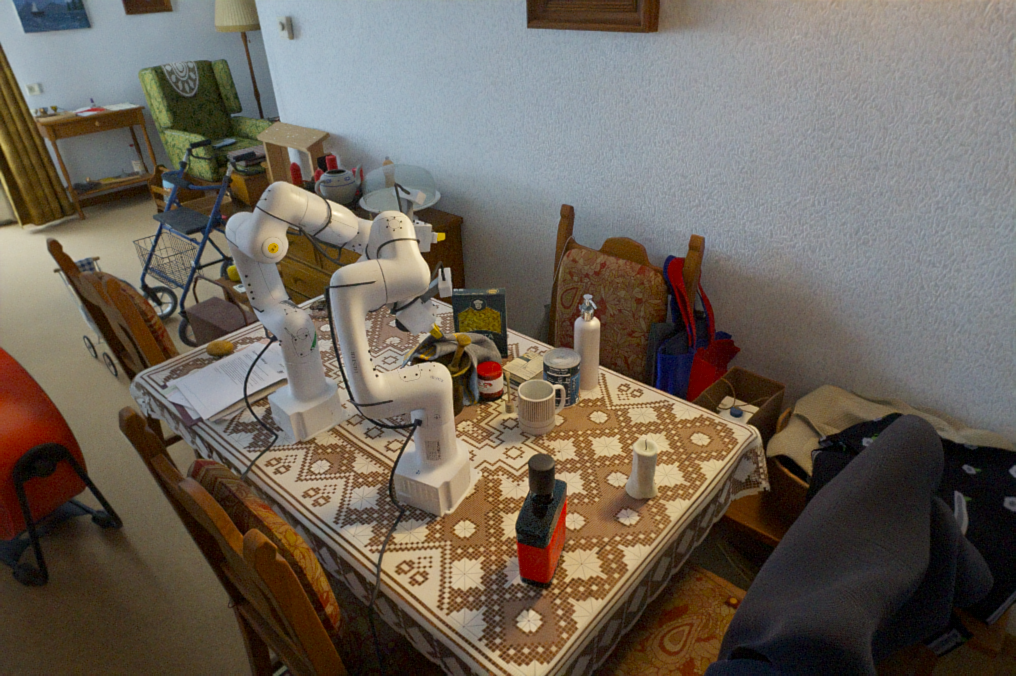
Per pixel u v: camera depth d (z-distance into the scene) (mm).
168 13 5432
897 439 988
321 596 1047
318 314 1919
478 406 1519
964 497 1328
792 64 1507
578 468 1322
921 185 1432
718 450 1355
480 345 1581
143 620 1918
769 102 1575
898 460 959
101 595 2001
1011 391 1477
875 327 1623
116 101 5348
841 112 1479
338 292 1072
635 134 1855
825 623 711
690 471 1298
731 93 1627
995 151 1320
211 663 1790
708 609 1333
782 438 1554
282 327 1344
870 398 1680
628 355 1920
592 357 1508
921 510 928
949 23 1287
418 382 1129
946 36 1298
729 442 1376
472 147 2314
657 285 1798
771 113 1582
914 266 1507
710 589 1378
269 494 1300
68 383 3059
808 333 1748
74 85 5098
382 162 2702
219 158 5075
